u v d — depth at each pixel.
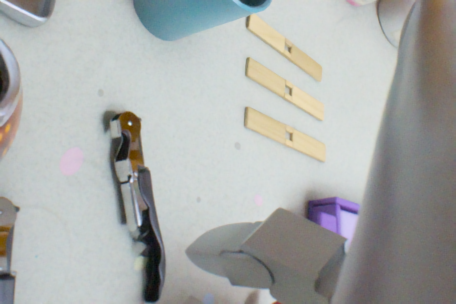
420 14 0.055
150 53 0.482
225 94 0.530
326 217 0.530
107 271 0.398
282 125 0.568
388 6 0.774
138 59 0.471
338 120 0.644
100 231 0.404
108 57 0.451
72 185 0.399
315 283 0.242
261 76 0.567
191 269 0.448
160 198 0.447
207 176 0.487
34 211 0.375
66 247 0.383
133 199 0.414
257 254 0.258
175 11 0.463
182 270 0.442
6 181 0.368
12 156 0.375
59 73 0.417
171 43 0.502
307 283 0.245
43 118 0.398
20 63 0.398
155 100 0.471
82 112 0.421
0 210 0.346
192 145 0.485
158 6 0.469
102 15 0.459
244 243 0.261
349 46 0.706
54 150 0.397
